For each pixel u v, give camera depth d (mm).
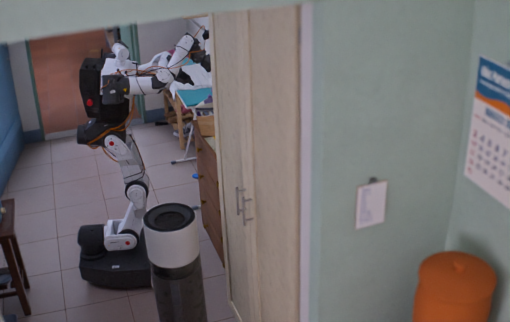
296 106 1782
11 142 4848
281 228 2134
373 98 1646
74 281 3553
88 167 4920
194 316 2677
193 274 2585
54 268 3663
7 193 4509
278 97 1928
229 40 2366
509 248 1688
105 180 4722
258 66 2070
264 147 2161
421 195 1872
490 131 1688
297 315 2139
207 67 3196
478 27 1669
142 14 1304
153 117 5749
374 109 1662
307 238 1878
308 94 1672
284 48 1803
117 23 1289
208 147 3386
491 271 1686
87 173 4826
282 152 1982
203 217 3968
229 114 2556
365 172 1740
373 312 2013
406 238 1924
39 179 4723
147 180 3447
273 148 2065
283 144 1959
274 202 2159
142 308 3352
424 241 1967
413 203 1871
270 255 2330
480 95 1705
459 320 1611
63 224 4131
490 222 1761
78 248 3873
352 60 1570
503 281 1734
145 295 3460
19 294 3161
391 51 1607
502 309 1753
